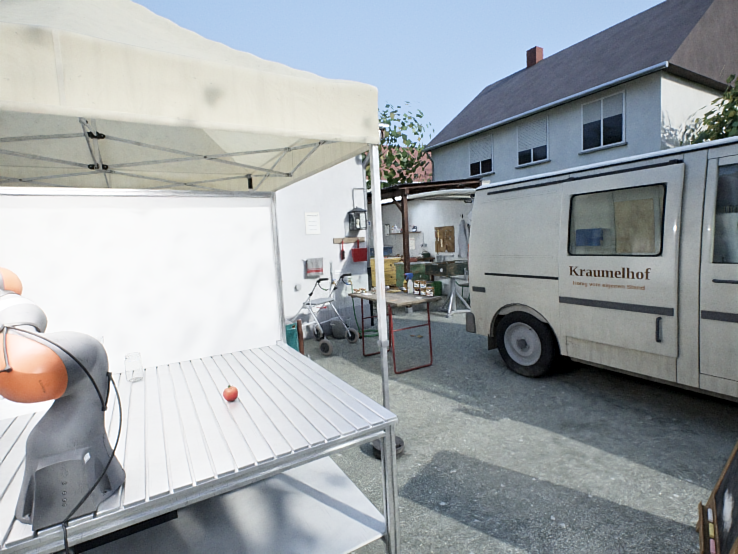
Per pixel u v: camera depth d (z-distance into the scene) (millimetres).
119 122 3618
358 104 2189
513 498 1966
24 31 1457
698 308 2399
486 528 1775
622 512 1830
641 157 2672
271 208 2446
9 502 1030
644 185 2595
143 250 2117
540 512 1858
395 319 6454
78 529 950
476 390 3348
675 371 2556
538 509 1879
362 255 5746
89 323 2012
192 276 2246
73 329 1979
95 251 2009
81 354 1008
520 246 3487
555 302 3233
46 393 946
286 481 1825
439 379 3650
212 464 1182
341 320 5066
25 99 1474
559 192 3176
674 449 2319
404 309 7314
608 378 3461
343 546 1419
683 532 1693
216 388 1818
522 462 2269
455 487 2075
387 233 10599
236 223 2354
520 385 3407
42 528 925
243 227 2376
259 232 2426
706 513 1563
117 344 2078
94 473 1012
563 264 3089
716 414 2714
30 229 1876
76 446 992
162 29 2489
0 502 1051
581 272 2966
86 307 2002
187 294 2237
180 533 1526
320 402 1569
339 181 5594
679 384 2602
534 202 3373
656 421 2661
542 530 1746
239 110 1866
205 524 1569
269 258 2465
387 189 7154
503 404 3048
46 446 964
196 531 1532
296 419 1428
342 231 5657
